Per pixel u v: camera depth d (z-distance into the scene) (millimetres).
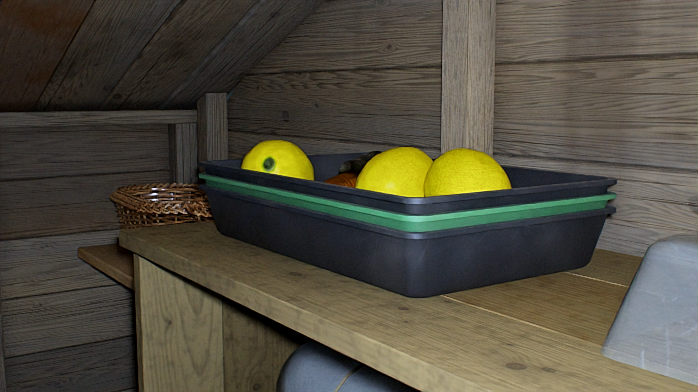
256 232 772
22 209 1439
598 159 830
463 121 932
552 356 461
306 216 679
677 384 415
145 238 836
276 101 1390
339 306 570
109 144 1518
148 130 1559
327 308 564
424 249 568
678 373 432
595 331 509
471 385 418
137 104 1514
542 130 891
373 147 1161
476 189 658
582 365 445
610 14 804
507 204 611
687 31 735
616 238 819
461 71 929
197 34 1258
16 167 1425
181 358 918
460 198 571
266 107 1422
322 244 670
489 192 588
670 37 750
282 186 711
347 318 539
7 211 1424
